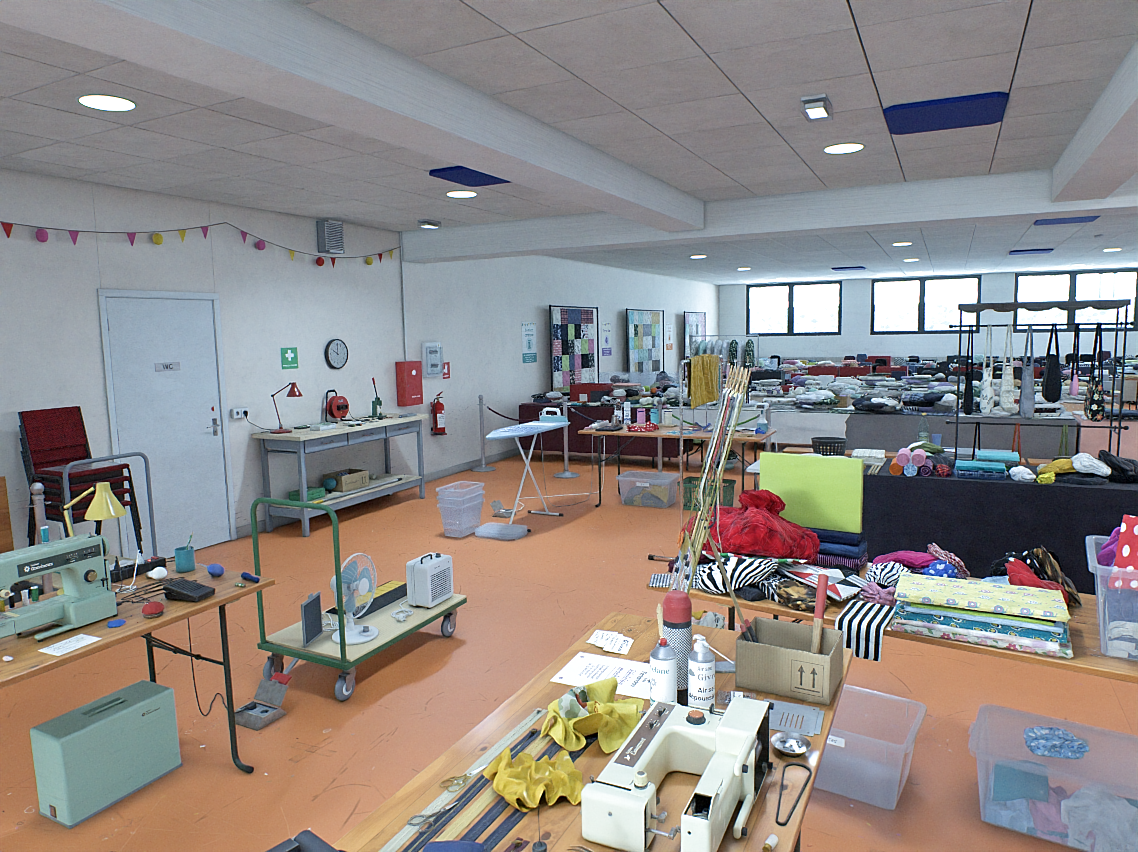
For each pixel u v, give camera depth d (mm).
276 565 5820
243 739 3282
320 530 6857
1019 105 3991
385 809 1557
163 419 5962
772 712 1917
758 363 15086
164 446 5978
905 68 3396
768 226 6646
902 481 4871
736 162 5291
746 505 3028
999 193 5828
